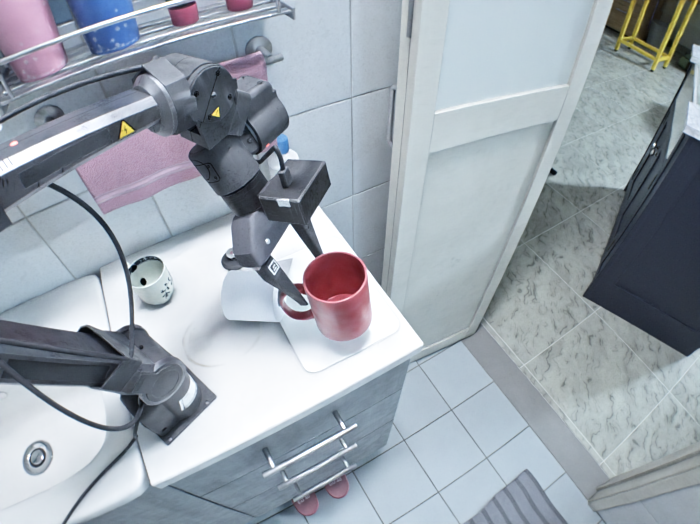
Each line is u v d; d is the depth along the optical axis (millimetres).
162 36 426
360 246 1088
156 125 314
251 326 615
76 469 586
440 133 661
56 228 596
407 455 1254
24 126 467
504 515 1112
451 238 938
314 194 394
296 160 415
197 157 378
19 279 614
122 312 632
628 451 1209
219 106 342
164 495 549
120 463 481
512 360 1455
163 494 544
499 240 1050
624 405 1316
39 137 239
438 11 489
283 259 693
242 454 580
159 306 639
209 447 500
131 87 518
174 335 605
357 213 983
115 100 285
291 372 568
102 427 304
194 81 308
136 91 299
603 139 2368
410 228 825
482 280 1193
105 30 379
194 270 685
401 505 1156
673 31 3490
